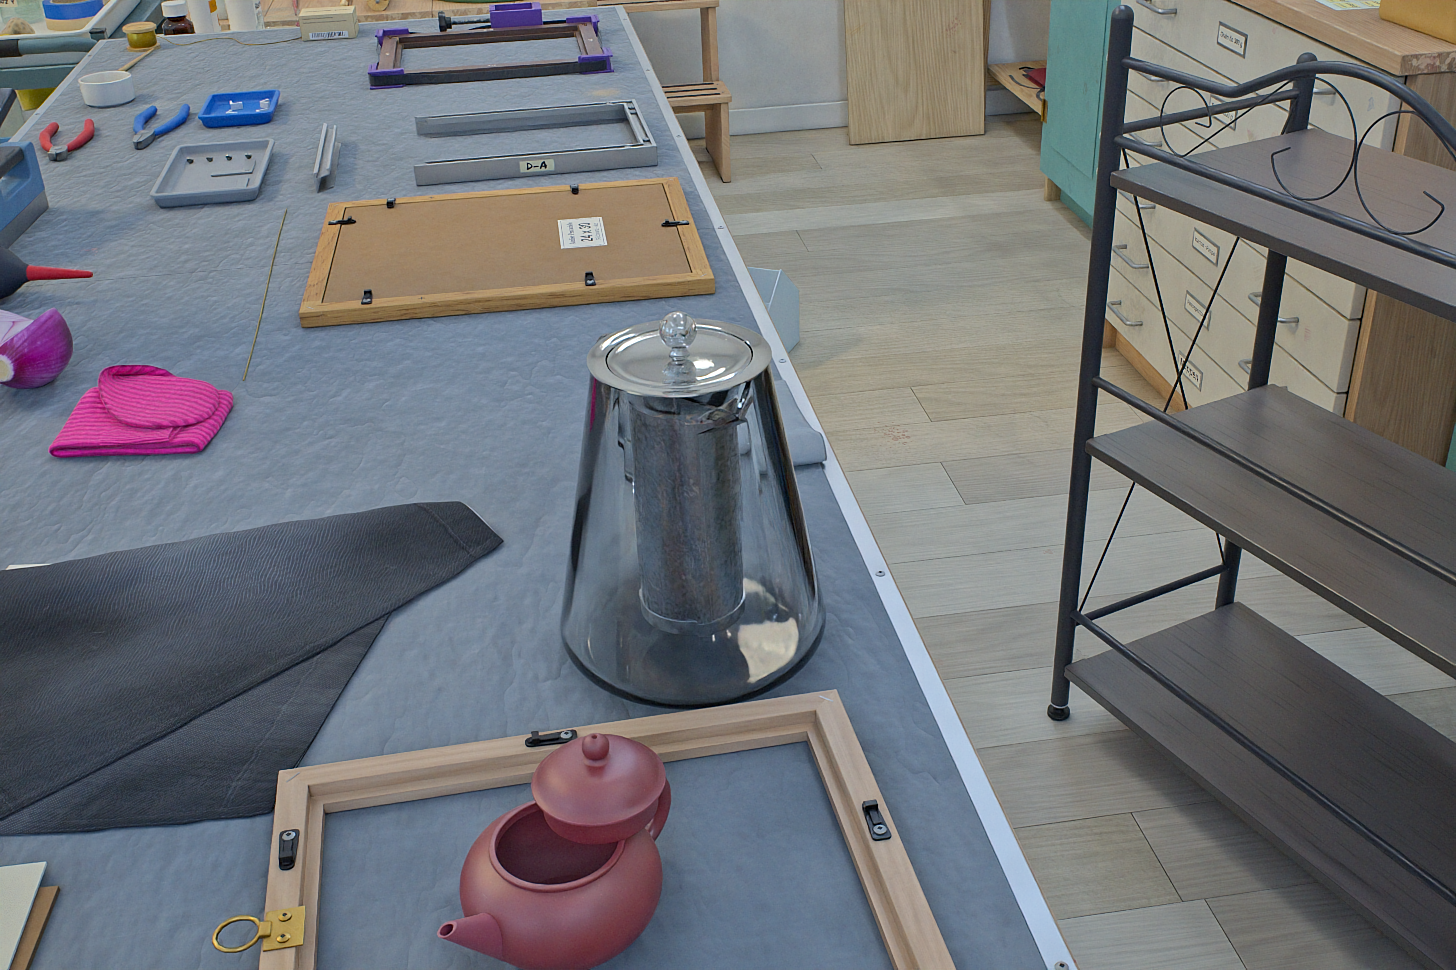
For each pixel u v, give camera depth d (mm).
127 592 852
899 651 802
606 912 590
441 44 2053
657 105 1759
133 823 701
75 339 1208
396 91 1854
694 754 729
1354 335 2245
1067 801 2022
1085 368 1905
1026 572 2515
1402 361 2249
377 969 620
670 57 4641
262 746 745
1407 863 1640
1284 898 1856
